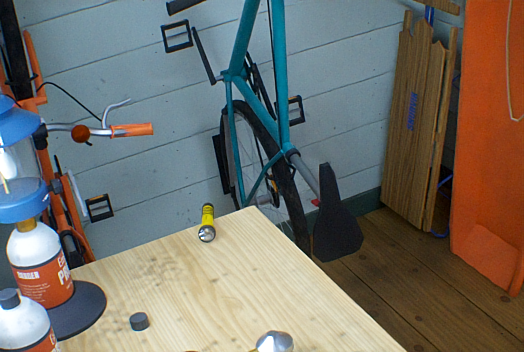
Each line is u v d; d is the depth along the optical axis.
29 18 2.798
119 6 2.906
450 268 3.136
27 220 1.528
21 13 2.781
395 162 3.387
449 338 2.783
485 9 2.902
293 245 1.712
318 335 1.444
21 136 1.418
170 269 1.708
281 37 2.309
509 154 2.981
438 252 3.243
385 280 3.144
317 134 3.388
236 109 2.855
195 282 1.652
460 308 2.914
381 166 3.561
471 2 2.881
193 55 3.075
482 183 3.145
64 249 2.691
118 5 2.904
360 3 3.262
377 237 3.414
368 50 3.347
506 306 2.874
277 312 1.522
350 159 3.489
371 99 3.430
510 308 2.859
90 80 2.957
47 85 2.903
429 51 3.123
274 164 2.665
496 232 3.118
